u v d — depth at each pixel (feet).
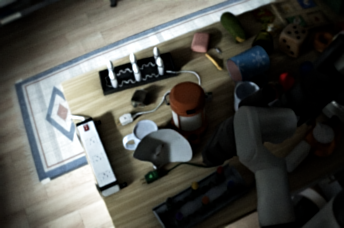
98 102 4.704
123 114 4.582
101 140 4.411
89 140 4.289
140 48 8.478
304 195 5.767
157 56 4.824
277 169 2.530
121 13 9.183
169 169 4.157
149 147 4.034
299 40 4.627
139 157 3.943
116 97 4.724
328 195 6.208
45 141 7.364
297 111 3.162
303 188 4.239
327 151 3.979
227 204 3.862
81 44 8.721
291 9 5.330
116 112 4.605
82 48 8.648
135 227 3.833
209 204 3.774
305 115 3.224
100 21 9.091
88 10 9.354
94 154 4.189
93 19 9.152
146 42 8.562
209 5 9.107
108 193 3.997
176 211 3.880
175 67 4.911
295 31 4.716
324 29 5.112
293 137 4.252
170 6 9.185
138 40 8.616
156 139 4.024
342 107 4.228
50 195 6.754
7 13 9.009
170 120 4.490
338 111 4.237
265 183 2.527
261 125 2.586
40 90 8.062
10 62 8.625
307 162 4.075
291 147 4.187
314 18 5.208
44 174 6.974
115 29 8.898
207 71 4.839
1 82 8.313
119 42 8.630
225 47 5.036
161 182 4.082
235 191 3.949
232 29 4.982
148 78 4.825
